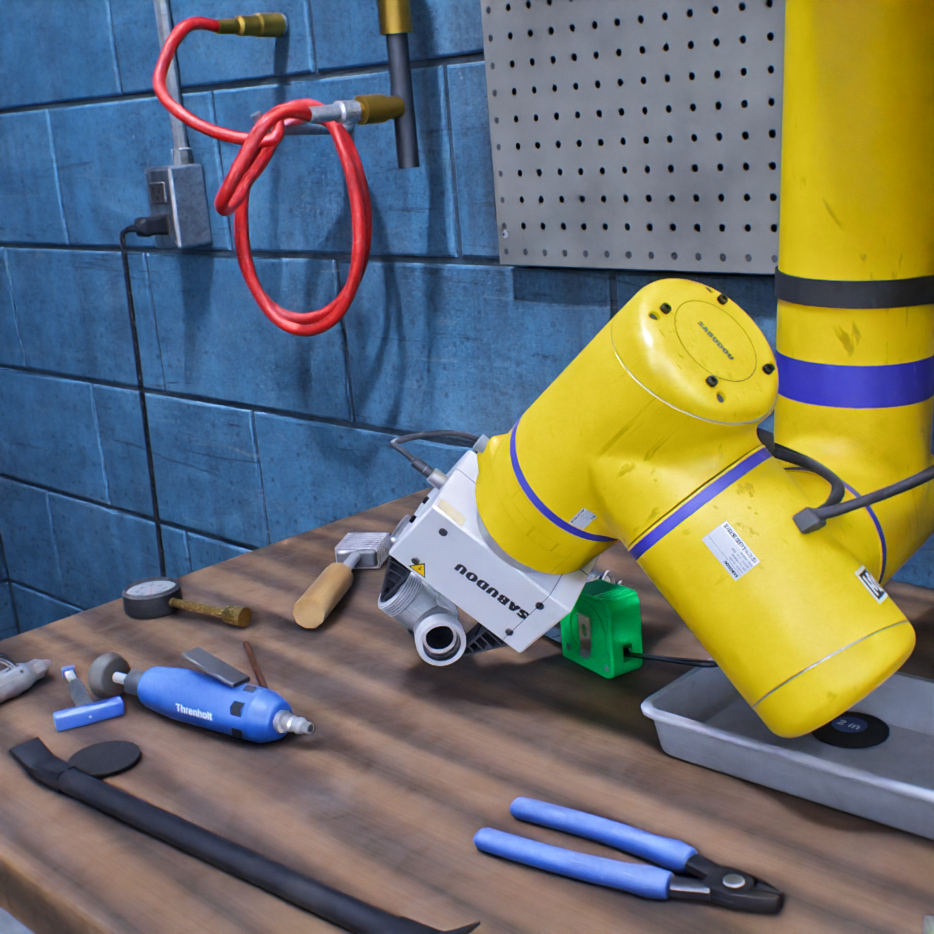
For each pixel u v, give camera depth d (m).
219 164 1.664
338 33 1.449
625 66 1.169
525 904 0.723
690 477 0.735
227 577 1.276
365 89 1.441
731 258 1.141
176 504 1.935
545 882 0.741
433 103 1.375
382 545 1.274
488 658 1.042
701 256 1.162
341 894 0.720
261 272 1.653
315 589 1.139
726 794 0.816
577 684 0.983
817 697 0.716
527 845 0.756
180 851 0.805
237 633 1.136
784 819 0.783
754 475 0.739
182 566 1.967
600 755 0.876
